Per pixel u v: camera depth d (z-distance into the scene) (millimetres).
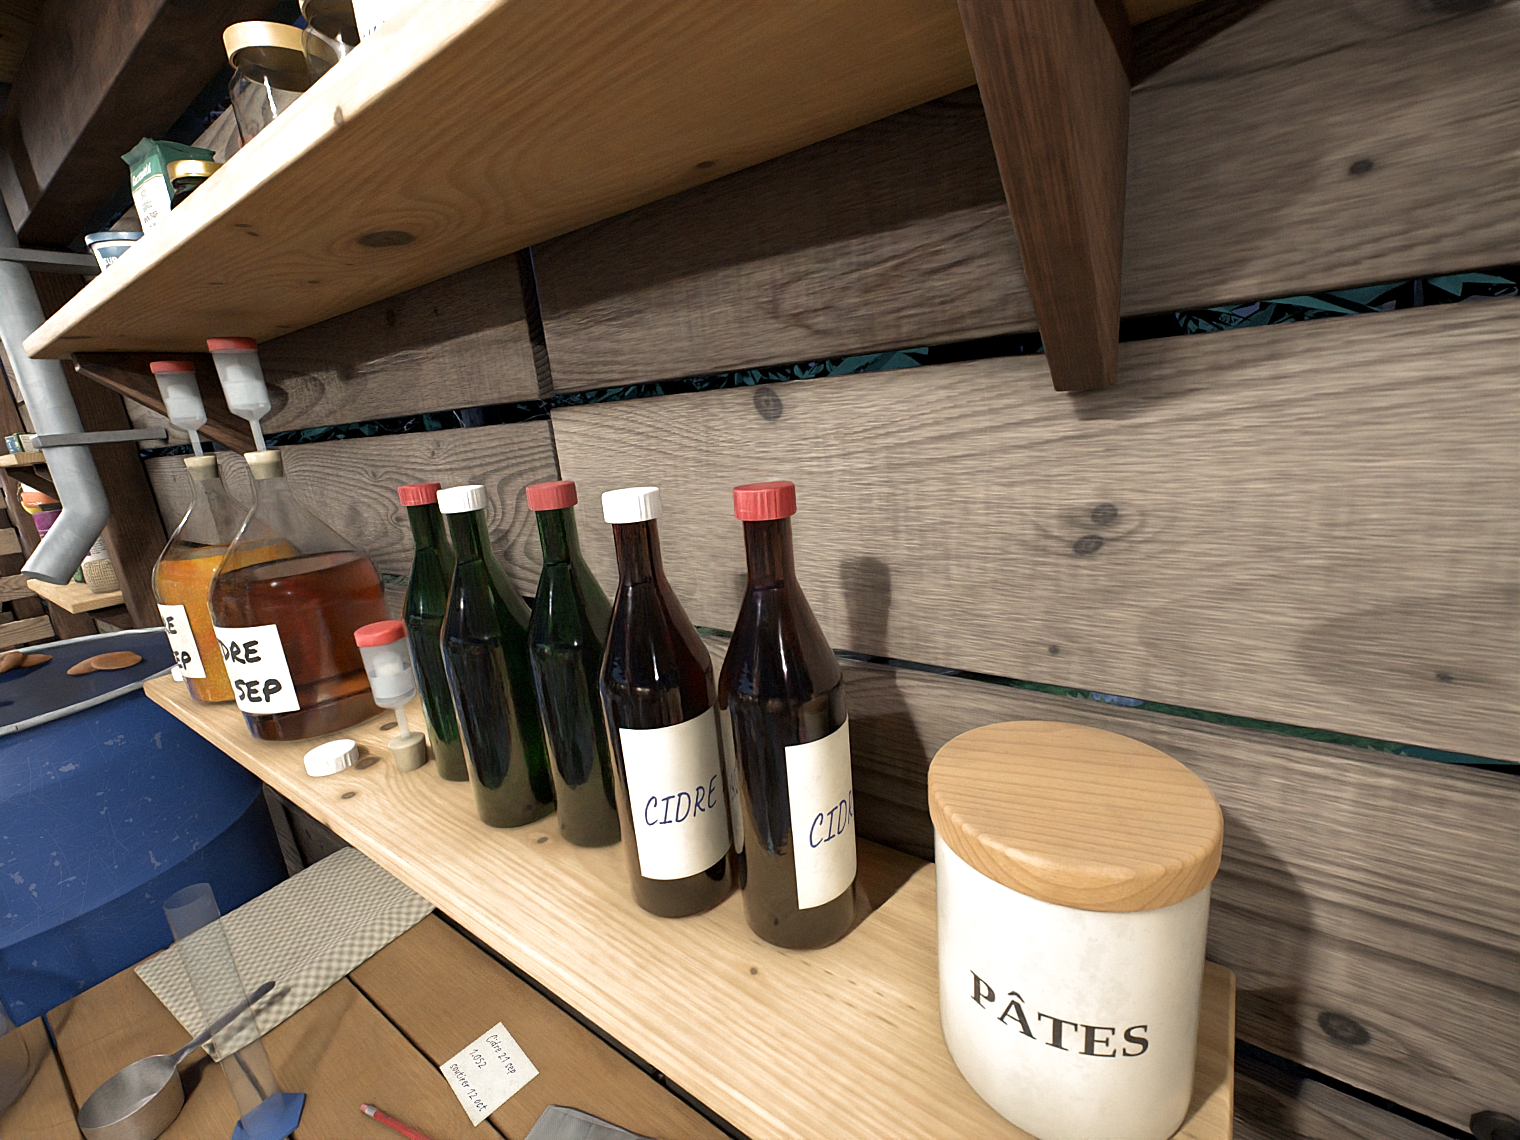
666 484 508
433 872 481
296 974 907
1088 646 353
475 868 481
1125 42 263
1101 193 248
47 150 954
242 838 1178
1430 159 241
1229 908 345
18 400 2110
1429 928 298
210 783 1120
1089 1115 263
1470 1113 306
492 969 901
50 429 1134
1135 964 244
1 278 1078
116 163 949
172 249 457
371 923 988
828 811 362
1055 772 293
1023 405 342
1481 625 263
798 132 350
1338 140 253
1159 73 279
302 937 985
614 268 486
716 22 243
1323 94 252
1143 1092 260
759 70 281
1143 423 313
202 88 776
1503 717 266
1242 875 338
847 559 429
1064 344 283
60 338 727
